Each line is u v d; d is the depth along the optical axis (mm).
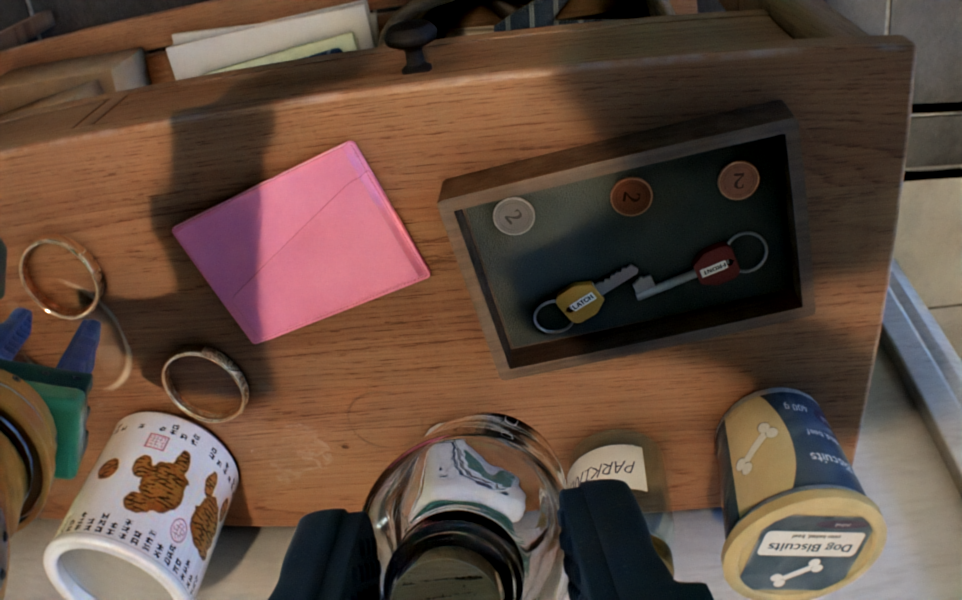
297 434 572
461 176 448
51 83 962
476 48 524
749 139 397
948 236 1325
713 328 463
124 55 1003
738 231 448
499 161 445
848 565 448
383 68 515
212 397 559
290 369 538
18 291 520
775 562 448
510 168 437
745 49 403
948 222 1310
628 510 109
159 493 509
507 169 437
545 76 416
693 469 566
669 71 409
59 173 466
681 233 452
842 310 483
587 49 490
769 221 443
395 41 475
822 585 460
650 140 415
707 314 474
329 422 563
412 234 474
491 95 424
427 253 481
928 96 1189
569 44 504
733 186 432
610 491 115
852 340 495
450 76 424
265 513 626
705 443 551
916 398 664
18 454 274
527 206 448
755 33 481
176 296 512
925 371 677
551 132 433
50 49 1039
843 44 396
